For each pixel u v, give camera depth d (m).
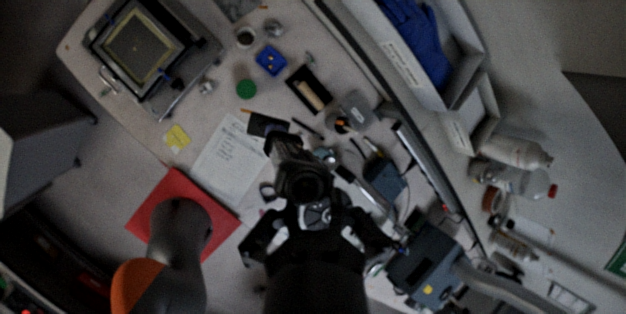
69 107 1.061
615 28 0.134
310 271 0.140
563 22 0.210
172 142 0.732
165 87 0.668
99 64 0.565
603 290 0.414
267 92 0.809
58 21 0.976
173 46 0.614
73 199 1.295
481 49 0.379
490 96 0.423
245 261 0.190
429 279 1.005
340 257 0.179
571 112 0.300
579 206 0.404
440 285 1.069
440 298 1.096
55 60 1.044
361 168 1.009
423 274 1.027
